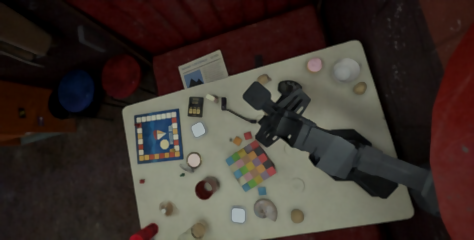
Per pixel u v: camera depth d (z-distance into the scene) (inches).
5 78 58.45
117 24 39.16
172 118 37.24
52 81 66.31
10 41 35.50
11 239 79.42
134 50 47.19
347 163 13.46
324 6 45.07
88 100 55.73
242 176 33.52
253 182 33.16
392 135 31.02
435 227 26.41
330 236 41.67
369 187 28.58
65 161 77.13
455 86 3.94
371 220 30.11
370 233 40.32
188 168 36.25
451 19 17.56
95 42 38.68
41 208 77.71
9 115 58.45
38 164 79.50
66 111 72.62
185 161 36.46
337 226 30.94
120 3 34.47
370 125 31.06
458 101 3.82
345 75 32.13
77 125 77.25
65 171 76.80
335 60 32.73
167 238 36.07
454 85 3.97
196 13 41.45
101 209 72.62
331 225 31.11
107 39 51.67
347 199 30.94
